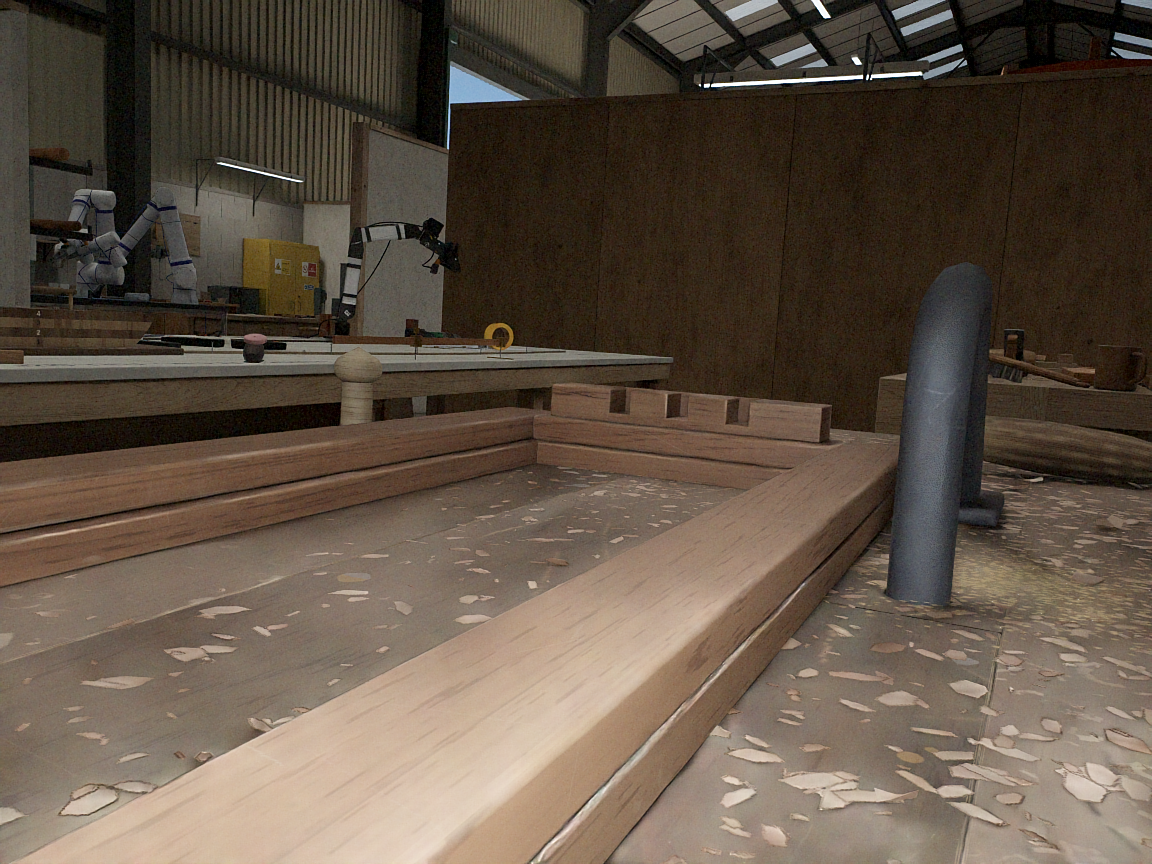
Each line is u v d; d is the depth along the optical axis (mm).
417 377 2807
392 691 139
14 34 5456
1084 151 5284
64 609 250
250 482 356
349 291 4190
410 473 434
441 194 9218
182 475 327
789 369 6031
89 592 265
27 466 300
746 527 271
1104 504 524
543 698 140
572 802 132
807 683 227
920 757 191
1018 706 222
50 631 233
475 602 275
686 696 176
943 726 207
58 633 232
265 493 353
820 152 5862
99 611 250
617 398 550
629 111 6356
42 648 222
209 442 372
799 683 227
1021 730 208
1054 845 160
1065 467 601
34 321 2097
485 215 6864
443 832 103
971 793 176
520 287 6787
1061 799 178
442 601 274
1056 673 244
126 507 308
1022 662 251
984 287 323
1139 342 5238
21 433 2334
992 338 5535
